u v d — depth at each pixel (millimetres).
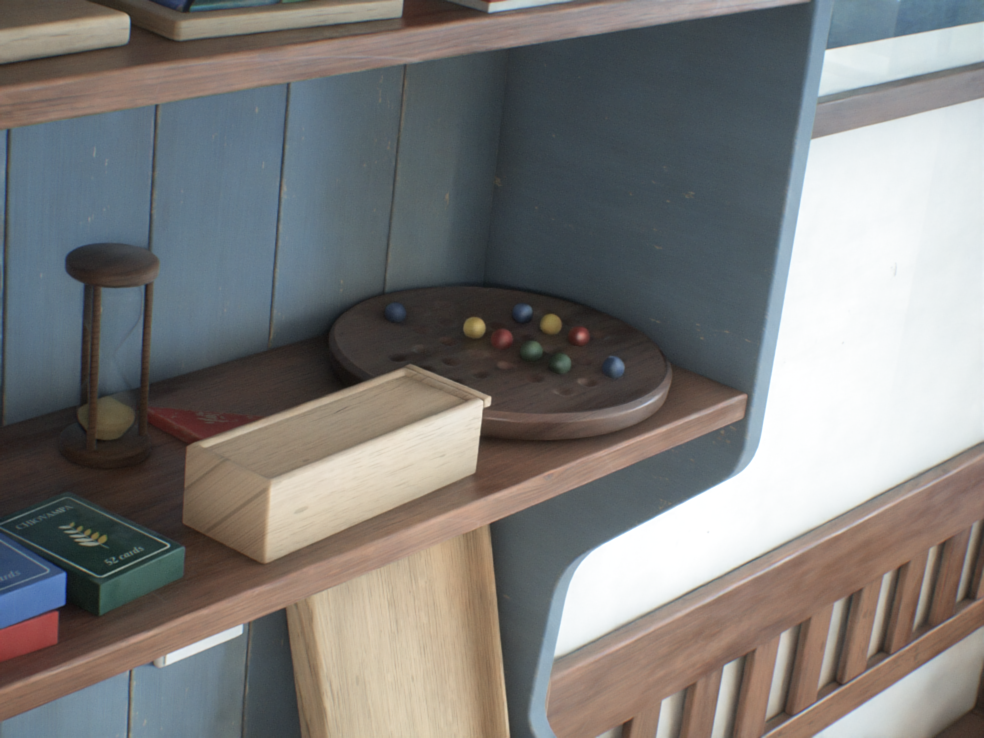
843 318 2104
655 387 1383
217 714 1517
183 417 1286
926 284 2228
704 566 2048
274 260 1410
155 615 1068
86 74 904
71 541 1093
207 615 1083
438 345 1411
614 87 1472
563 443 1334
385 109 1443
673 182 1456
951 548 2470
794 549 2144
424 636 1614
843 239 2049
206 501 1152
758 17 1379
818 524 2214
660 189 1465
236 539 1143
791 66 1370
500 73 1528
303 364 1410
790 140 1383
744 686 2171
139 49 954
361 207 1458
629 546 1922
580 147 1504
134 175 1283
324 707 1503
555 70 1504
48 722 1381
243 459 1146
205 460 1144
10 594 997
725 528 2055
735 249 1433
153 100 938
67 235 1257
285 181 1389
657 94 1448
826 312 2071
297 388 1370
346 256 1462
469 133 1523
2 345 1248
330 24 1040
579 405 1340
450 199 1531
